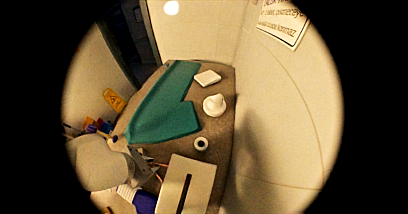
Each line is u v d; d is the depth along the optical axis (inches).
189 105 16.22
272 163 3.97
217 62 33.74
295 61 3.11
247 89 11.75
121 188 6.80
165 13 18.59
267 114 5.98
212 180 7.39
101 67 31.31
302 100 2.78
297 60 2.94
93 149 2.90
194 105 16.76
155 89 18.14
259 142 6.20
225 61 32.36
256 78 8.99
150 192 8.67
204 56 32.68
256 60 9.21
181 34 25.77
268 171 4.01
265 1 4.41
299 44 2.51
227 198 7.70
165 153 12.03
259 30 7.52
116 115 52.65
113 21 45.74
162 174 10.34
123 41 76.05
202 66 24.42
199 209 5.72
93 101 31.74
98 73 30.66
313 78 2.06
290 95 3.69
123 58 41.98
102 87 36.34
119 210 5.75
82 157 2.02
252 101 9.41
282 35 3.67
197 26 22.43
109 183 2.81
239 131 11.77
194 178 7.48
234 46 25.95
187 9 17.38
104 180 2.53
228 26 20.39
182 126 14.04
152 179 9.77
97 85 32.33
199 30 23.64
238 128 12.51
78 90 20.52
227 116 15.63
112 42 28.84
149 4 14.86
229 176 10.05
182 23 21.94
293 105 3.40
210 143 13.09
